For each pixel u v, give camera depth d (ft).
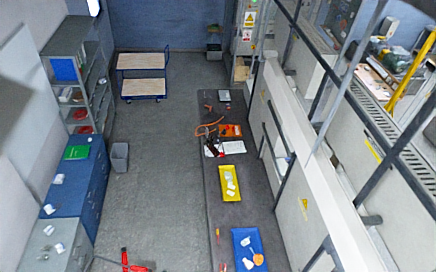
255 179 11.153
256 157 11.989
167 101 18.961
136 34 22.761
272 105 9.696
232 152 12.143
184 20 22.339
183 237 12.083
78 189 10.527
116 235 11.974
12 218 8.199
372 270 4.375
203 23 22.640
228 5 21.853
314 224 7.107
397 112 19.574
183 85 20.454
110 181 13.969
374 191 5.310
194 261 11.375
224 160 11.785
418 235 4.341
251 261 8.789
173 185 14.015
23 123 9.277
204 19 22.428
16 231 8.389
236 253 8.945
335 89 6.583
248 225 9.687
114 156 14.382
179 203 13.288
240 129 13.255
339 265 5.679
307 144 6.368
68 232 9.300
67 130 13.106
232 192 10.622
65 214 9.761
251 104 13.114
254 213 10.040
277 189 10.138
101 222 12.364
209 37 23.491
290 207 8.641
